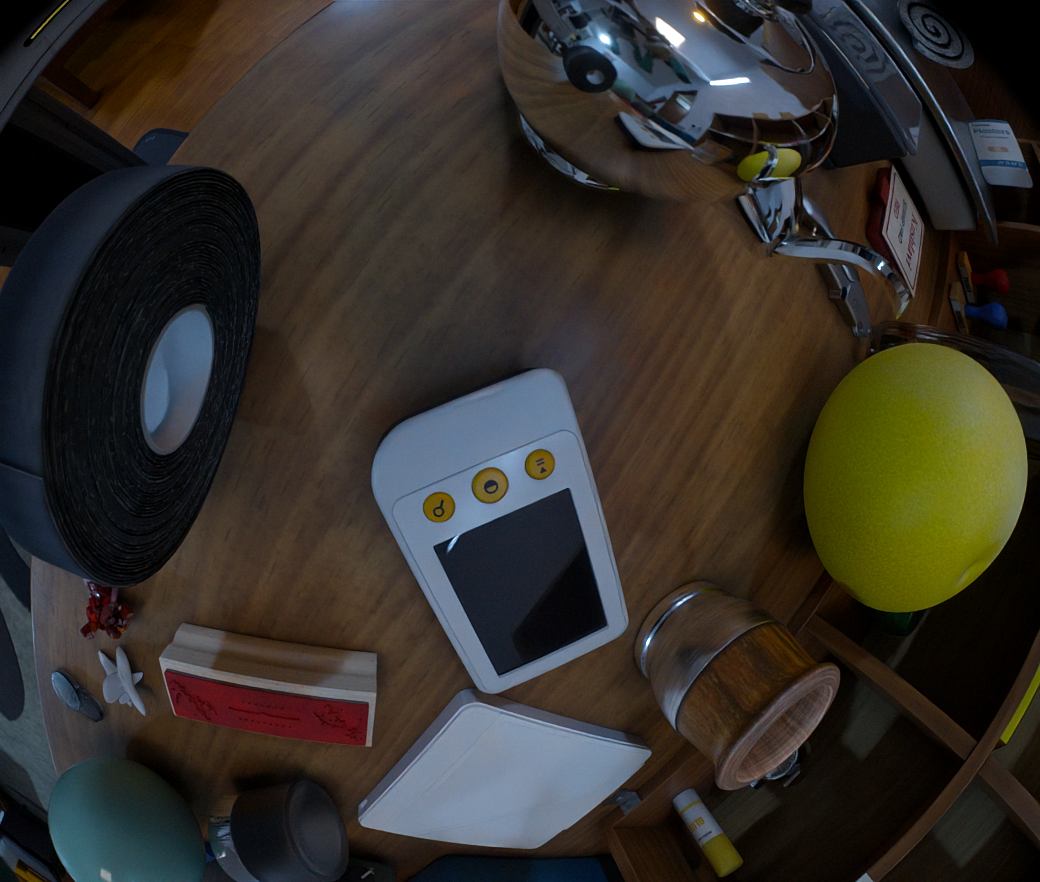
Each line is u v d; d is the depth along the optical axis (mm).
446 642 201
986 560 100
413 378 156
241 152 105
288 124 105
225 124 97
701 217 154
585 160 97
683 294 166
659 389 180
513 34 59
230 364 121
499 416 137
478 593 160
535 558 160
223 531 158
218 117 94
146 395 100
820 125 52
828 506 162
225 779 206
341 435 157
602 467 187
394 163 123
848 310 179
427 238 138
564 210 144
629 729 262
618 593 173
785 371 193
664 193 98
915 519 113
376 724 211
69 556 53
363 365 150
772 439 205
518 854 307
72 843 89
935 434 102
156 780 170
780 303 178
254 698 150
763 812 303
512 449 142
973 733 143
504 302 153
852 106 84
